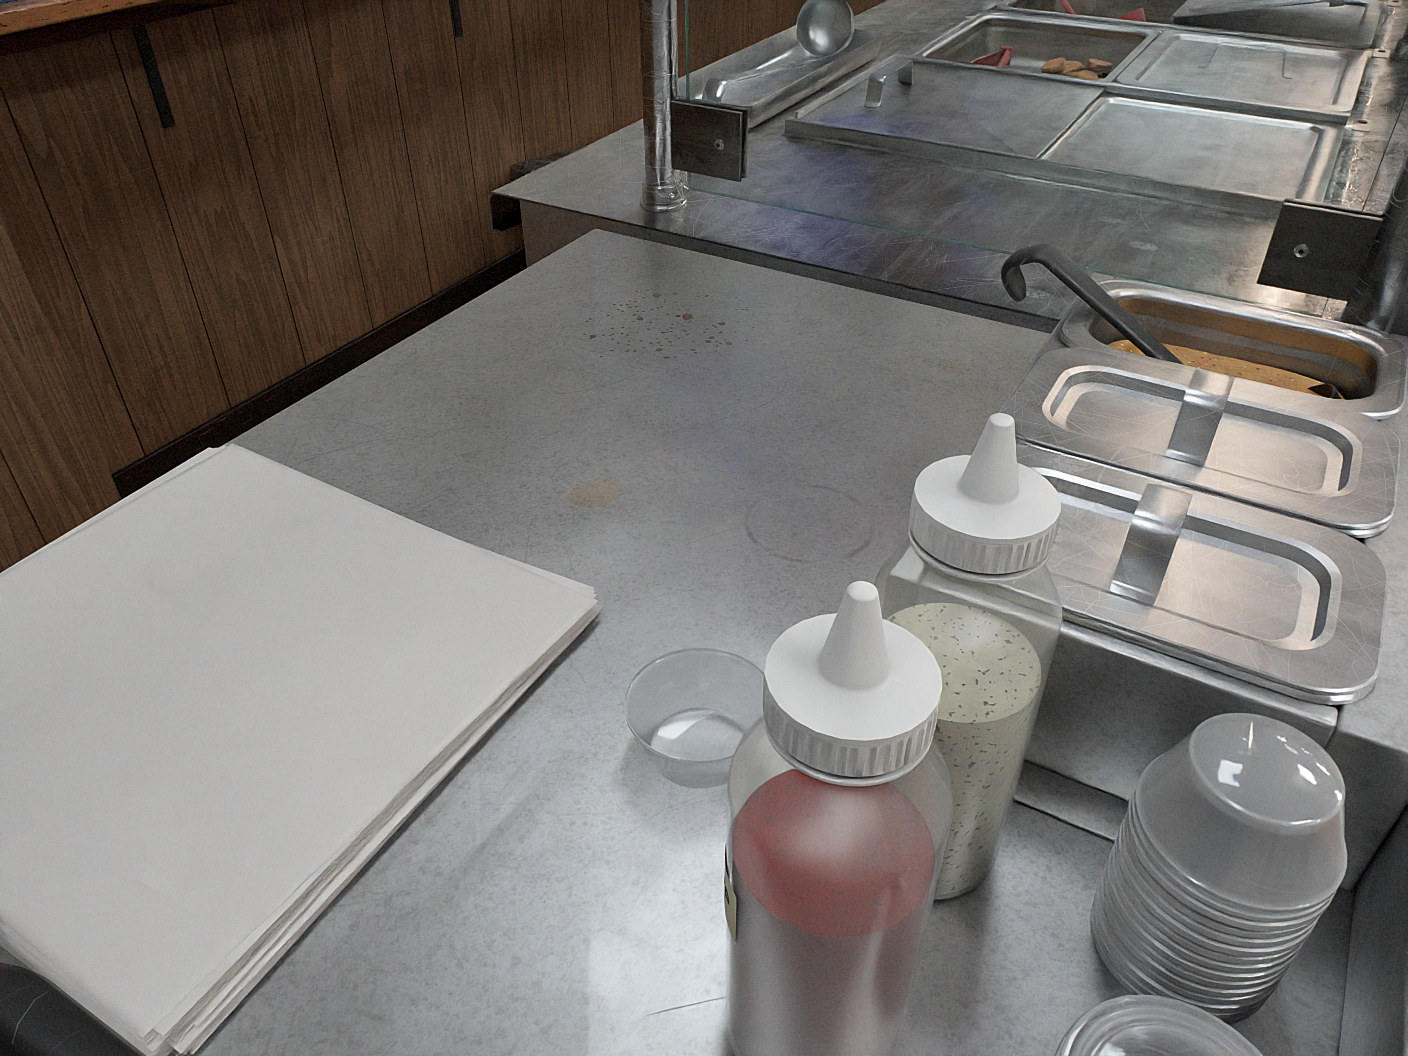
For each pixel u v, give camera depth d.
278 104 2.131
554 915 0.398
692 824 0.430
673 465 0.638
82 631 0.502
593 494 0.614
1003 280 0.635
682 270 0.865
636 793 0.443
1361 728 0.368
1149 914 0.349
